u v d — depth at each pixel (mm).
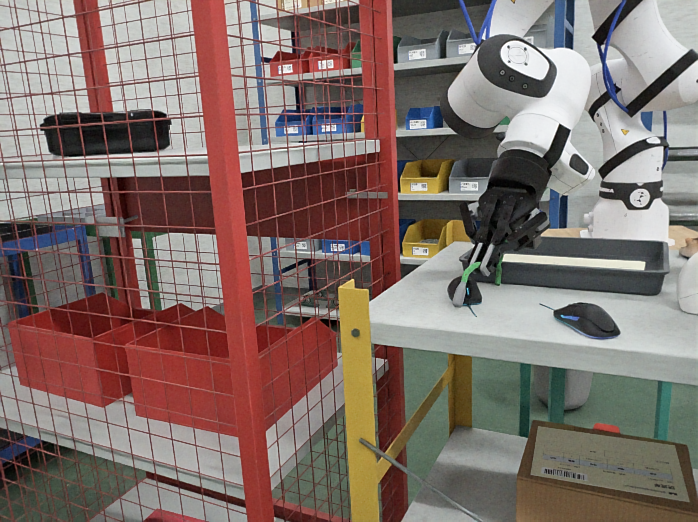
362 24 1176
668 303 686
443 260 962
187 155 759
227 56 710
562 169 776
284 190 1377
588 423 2161
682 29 2593
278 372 1055
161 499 1703
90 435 1007
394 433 1358
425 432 2162
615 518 807
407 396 2456
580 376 2173
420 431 2171
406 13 3047
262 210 1419
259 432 820
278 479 911
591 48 2772
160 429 1054
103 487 1929
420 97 3203
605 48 1008
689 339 575
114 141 1180
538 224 721
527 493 856
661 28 1053
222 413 1013
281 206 1391
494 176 767
